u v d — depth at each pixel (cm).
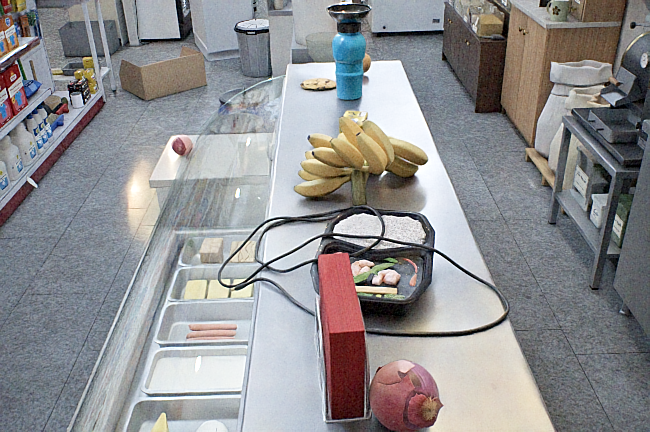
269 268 97.1
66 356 268.0
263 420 71.5
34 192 402.9
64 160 445.1
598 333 271.3
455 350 80.7
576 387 244.5
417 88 559.2
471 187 392.0
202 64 573.2
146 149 458.0
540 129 400.2
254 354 81.1
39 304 300.2
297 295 91.7
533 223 352.3
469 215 362.0
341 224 101.7
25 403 245.3
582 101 358.0
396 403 65.5
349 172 115.6
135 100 552.4
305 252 101.6
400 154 119.1
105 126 500.1
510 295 296.0
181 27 720.6
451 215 110.6
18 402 245.9
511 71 464.4
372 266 93.0
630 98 279.7
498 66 485.1
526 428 69.5
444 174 124.7
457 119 491.9
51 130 439.2
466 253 100.0
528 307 287.9
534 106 416.6
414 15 703.4
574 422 229.6
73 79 537.1
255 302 95.5
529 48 423.0
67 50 678.6
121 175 421.2
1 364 264.9
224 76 605.9
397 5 697.9
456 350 80.7
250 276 98.0
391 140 118.9
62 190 404.3
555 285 301.8
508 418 70.8
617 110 301.4
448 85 563.9
